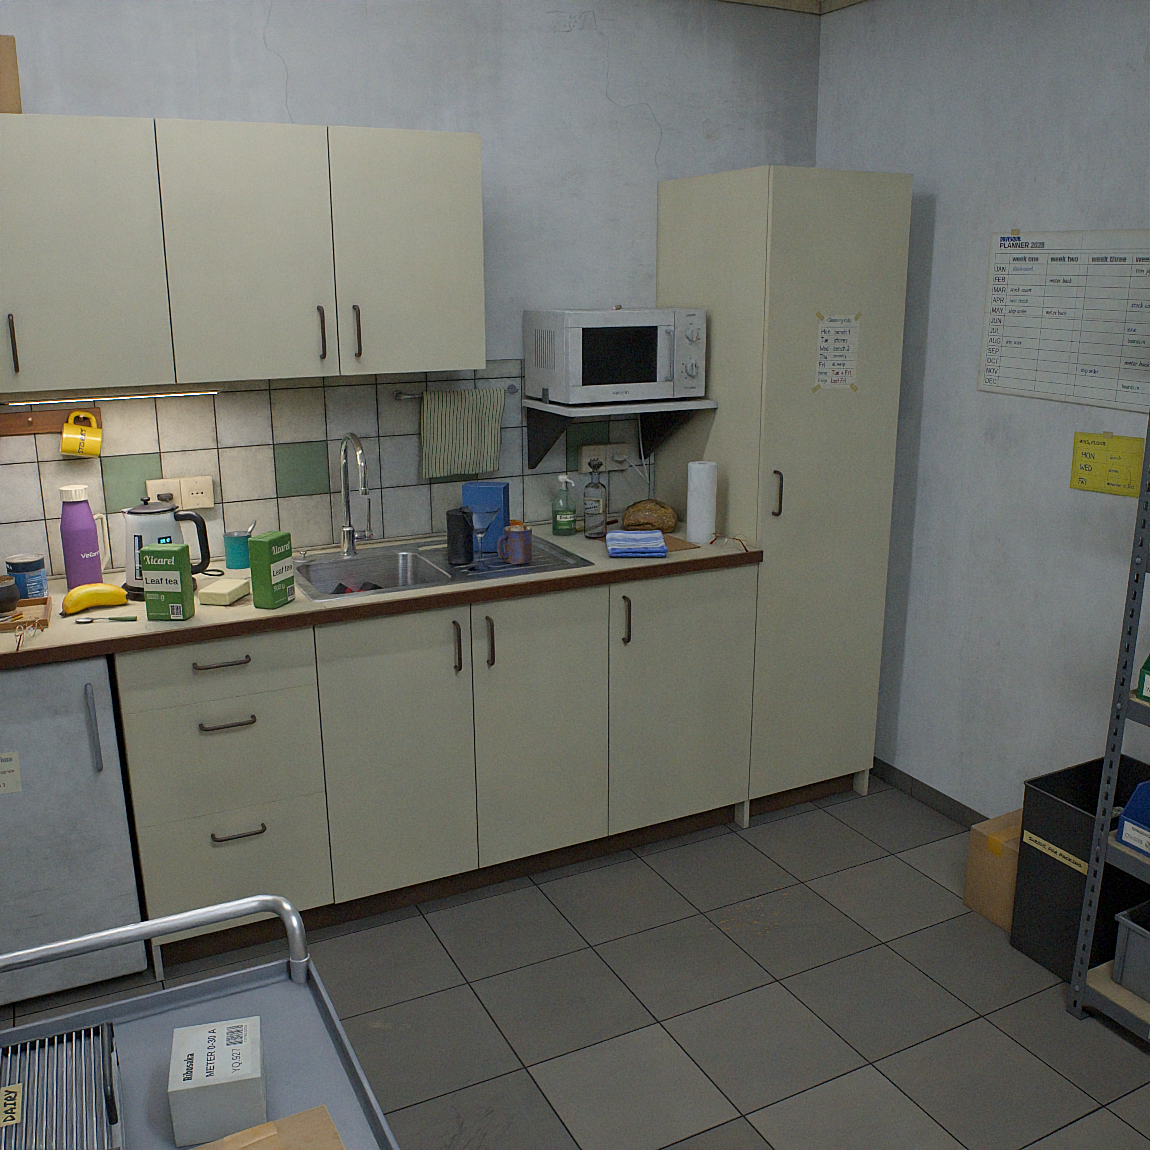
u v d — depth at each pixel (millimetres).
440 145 2736
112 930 1294
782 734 3351
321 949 2779
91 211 2418
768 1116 2203
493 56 3069
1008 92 2899
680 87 3350
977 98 2995
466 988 2623
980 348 3106
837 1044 2415
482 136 3109
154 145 2444
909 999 2565
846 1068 2338
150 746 2487
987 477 3143
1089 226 2733
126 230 2459
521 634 2858
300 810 2691
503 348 3289
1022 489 3034
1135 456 2699
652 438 3488
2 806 2375
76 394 2535
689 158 3420
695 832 3372
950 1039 2423
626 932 2852
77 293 2444
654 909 2956
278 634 2564
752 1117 2201
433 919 2913
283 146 2569
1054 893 2611
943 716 3419
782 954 2750
